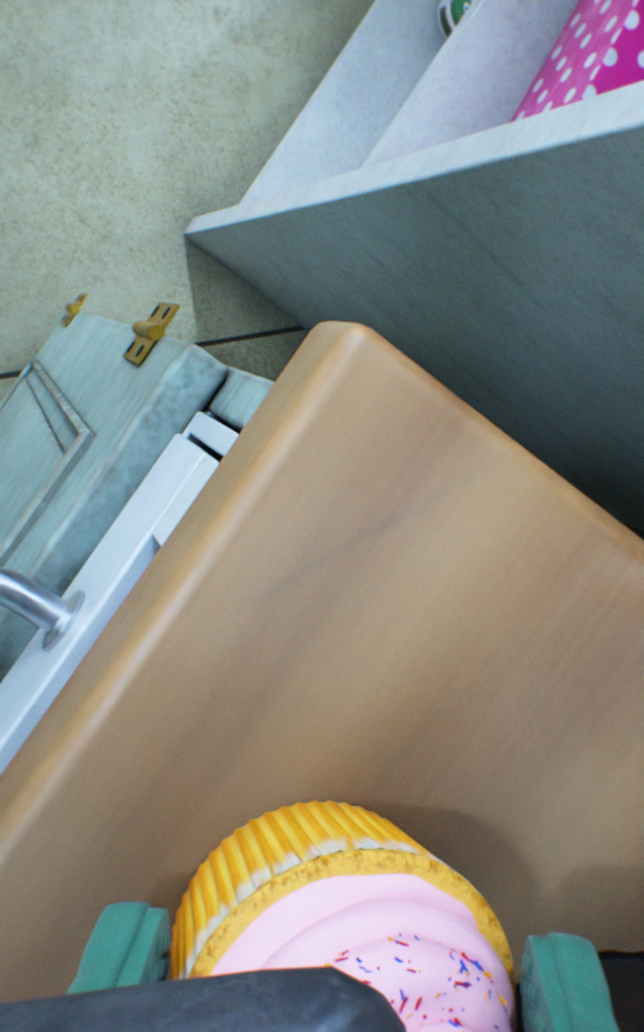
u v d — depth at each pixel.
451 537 0.233
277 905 0.201
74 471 0.448
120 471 0.408
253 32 1.016
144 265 1.026
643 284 0.426
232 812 0.231
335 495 0.224
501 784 0.246
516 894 0.252
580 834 0.254
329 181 0.626
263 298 1.060
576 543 0.241
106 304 1.023
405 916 0.200
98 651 0.233
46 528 0.426
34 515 0.454
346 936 0.196
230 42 1.013
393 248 0.604
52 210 0.998
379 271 0.671
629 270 0.422
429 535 0.231
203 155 1.023
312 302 0.915
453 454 0.230
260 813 0.232
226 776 0.229
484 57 0.648
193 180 1.024
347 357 0.221
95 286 1.018
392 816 0.241
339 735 0.234
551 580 0.241
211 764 0.228
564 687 0.246
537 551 0.238
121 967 0.191
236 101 1.023
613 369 0.550
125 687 0.220
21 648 0.411
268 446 0.221
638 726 0.253
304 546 0.225
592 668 0.247
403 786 0.240
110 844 0.225
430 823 0.243
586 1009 0.186
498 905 0.251
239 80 1.020
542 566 0.239
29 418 0.667
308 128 0.951
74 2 0.975
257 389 0.373
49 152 0.989
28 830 0.220
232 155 1.030
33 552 0.419
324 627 0.229
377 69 0.958
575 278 0.467
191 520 0.233
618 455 0.715
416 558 0.231
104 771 0.222
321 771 0.234
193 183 1.025
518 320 0.577
